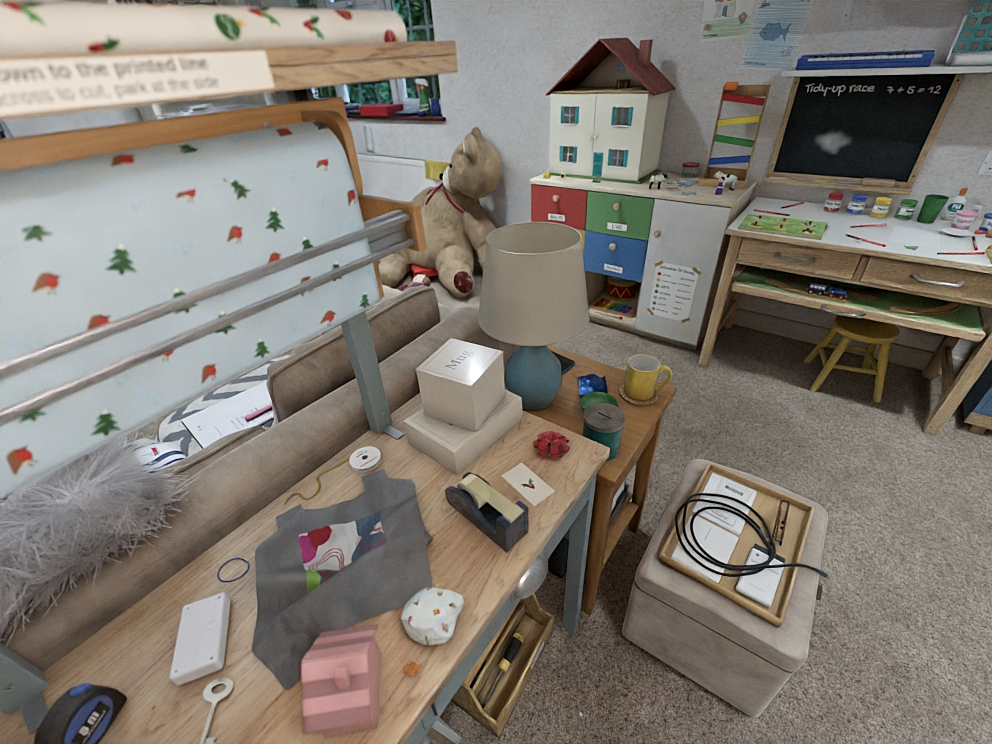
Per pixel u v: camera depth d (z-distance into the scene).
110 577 0.668
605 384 1.223
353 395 0.983
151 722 0.541
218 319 0.482
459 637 0.602
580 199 2.361
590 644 1.278
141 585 0.690
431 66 0.517
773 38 1.957
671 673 1.209
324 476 0.848
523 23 2.545
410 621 0.576
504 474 0.828
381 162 3.652
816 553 1.075
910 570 1.403
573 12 2.369
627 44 2.194
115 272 0.407
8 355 0.368
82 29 0.300
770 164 2.169
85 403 0.419
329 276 0.572
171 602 0.662
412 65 0.496
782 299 1.910
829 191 2.100
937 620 1.282
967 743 1.060
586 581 1.260
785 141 2.099
